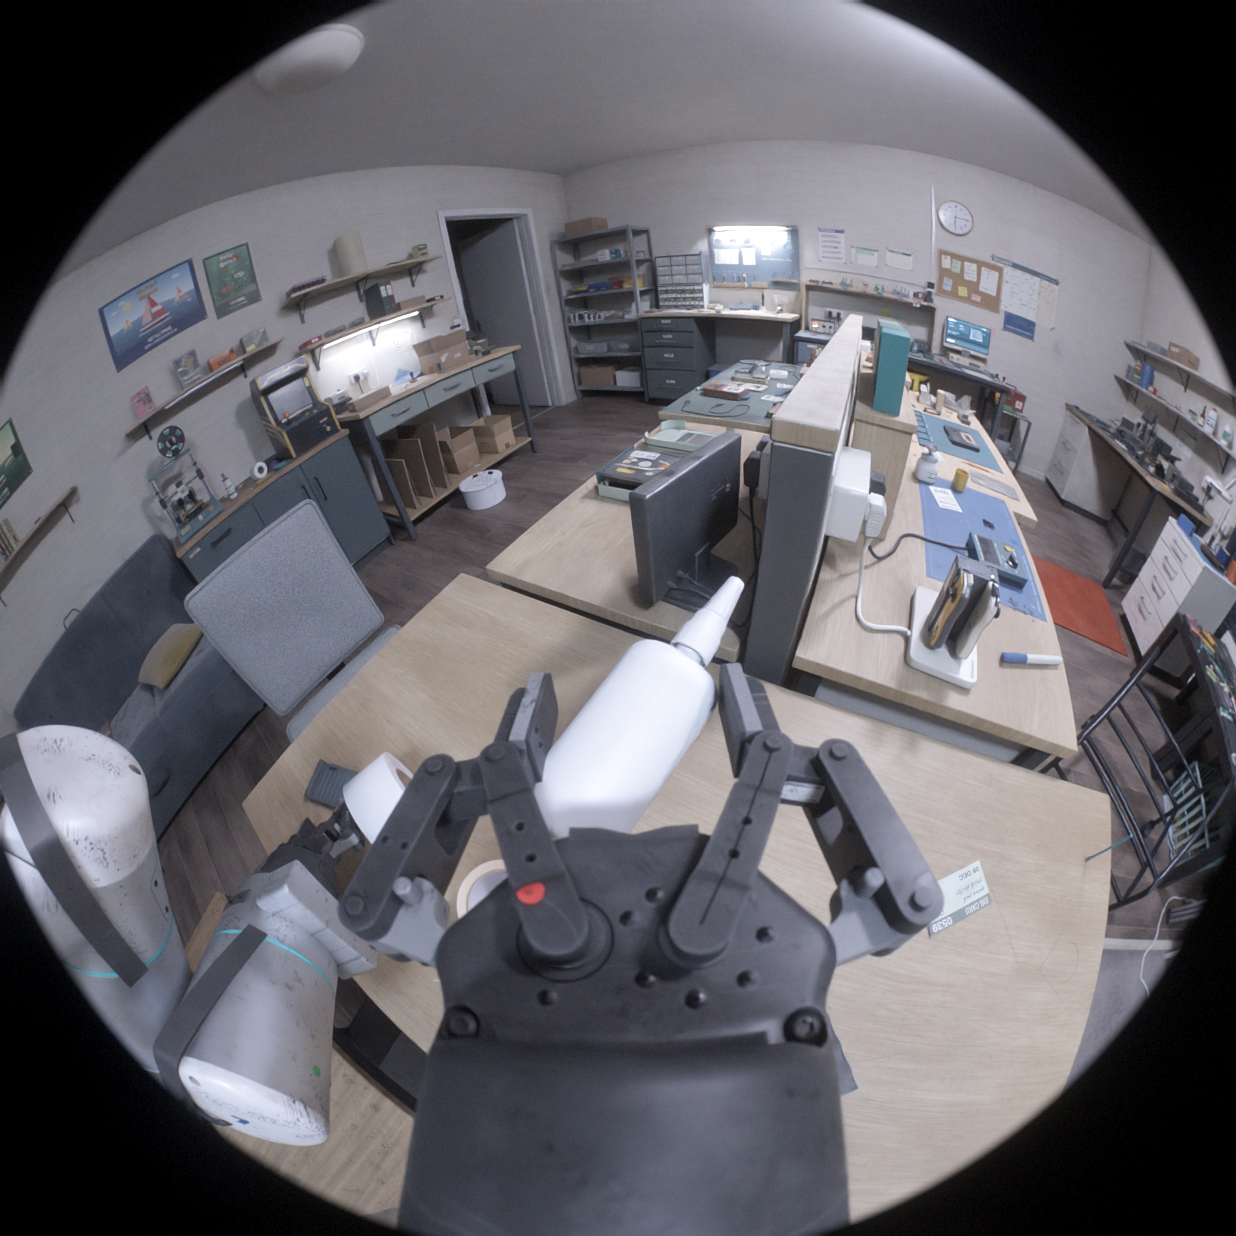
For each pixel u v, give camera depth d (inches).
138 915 2.36
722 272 107.88
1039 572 58.72
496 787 3.97
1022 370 71.97
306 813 16.30
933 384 95.92
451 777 4.13
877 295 81.53
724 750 17.38
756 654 20.06
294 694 34.59
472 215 83.84
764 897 2.70
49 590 26.15
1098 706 35.72
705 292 113.34
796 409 12.48
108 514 37.54
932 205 54.73
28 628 21.20
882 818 3.06
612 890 2.94
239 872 35.96
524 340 139.02
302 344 62.00
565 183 101.93
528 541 30.30
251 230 38.53
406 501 92.24
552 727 5.81
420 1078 15.97
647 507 17.27
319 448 65.99
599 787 4.90
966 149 30.01
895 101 24.29
